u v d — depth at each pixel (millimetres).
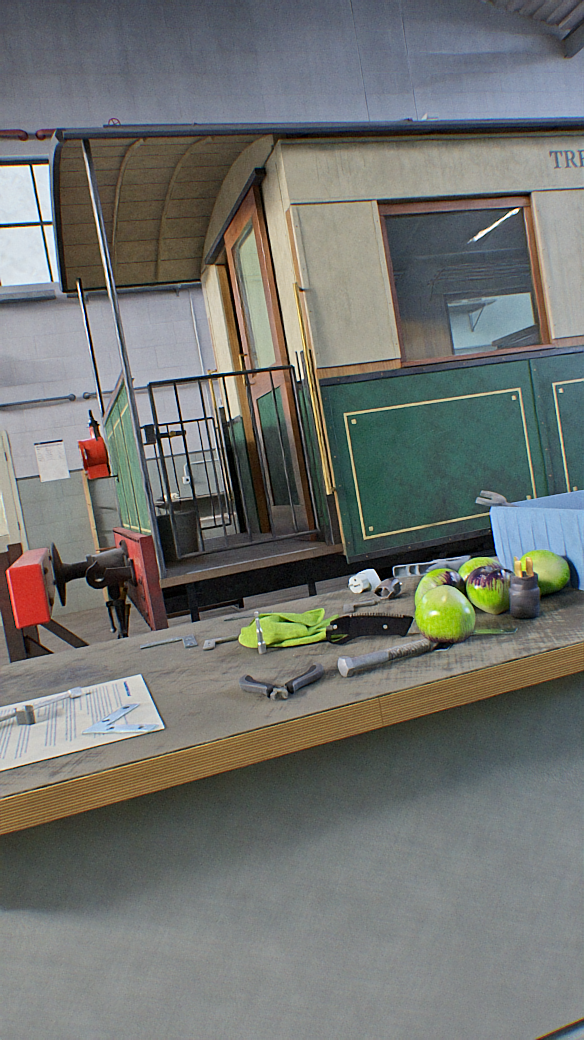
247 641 1188
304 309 3480
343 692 893
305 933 965
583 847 1091
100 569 4138
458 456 3693
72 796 761
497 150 3744
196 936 923
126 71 8027
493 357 3738
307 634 1167
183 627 1496
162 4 8135
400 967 1005
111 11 7976
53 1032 873
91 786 766
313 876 967
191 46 8232
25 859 862
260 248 3792
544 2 9261
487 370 3737
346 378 3505
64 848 875
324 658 1067
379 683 904
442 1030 1025
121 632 4492
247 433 5017
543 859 1071
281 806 954
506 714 1051
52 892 872
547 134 3811
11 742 908
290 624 1188
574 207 3882
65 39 7839
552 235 3844
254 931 945
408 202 3651
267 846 949
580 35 9404
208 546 4702
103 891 889
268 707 883
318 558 3893
